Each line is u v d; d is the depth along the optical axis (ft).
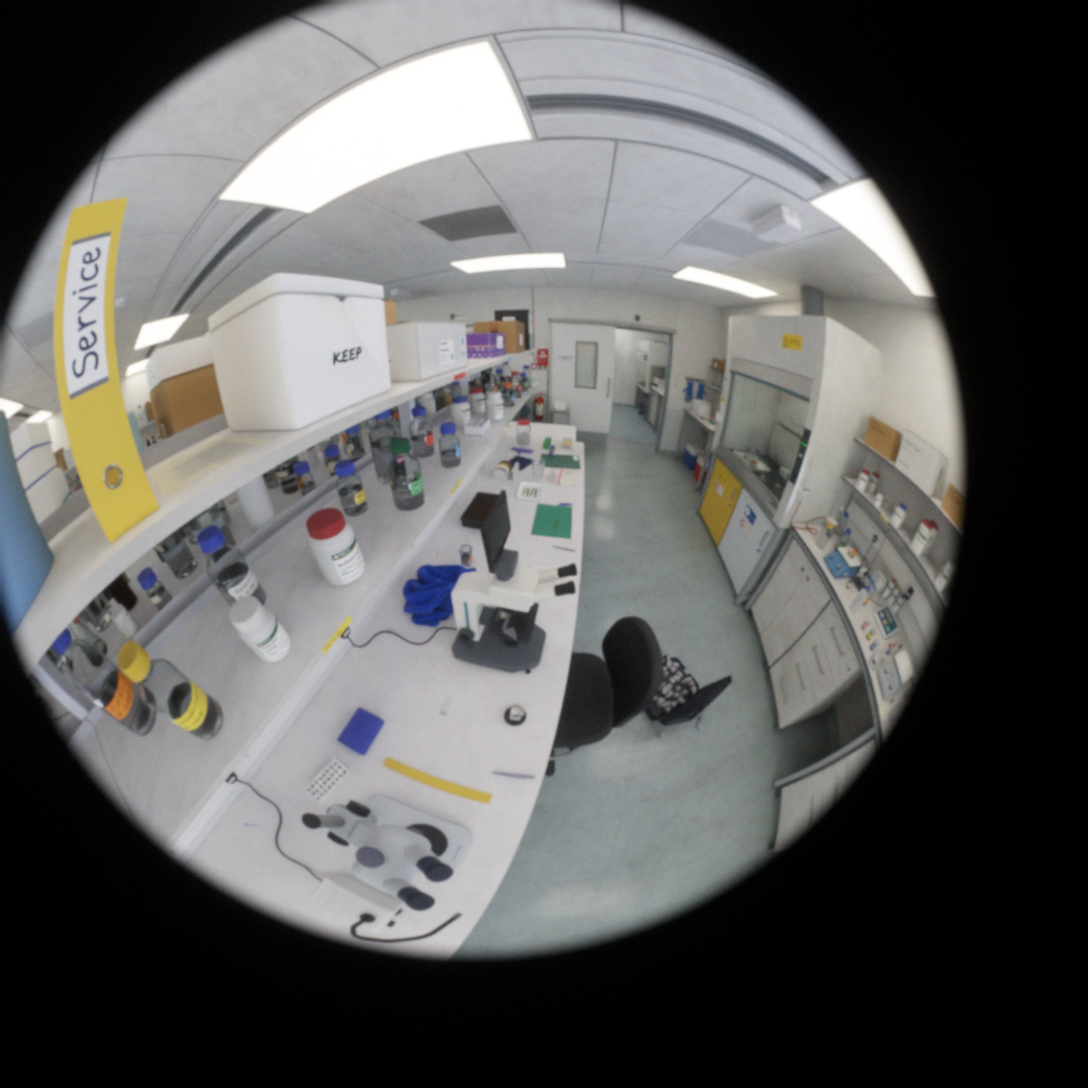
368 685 2.375
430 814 1.136
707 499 8.354
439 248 6.464
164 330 5.312
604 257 6.699
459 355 2.816
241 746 0.561
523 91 0.949
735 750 1.892
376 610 3.326
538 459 7.391
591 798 2.243
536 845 1.556
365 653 2.752
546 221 4.588
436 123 1.504
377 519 2.300
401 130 1.552
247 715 0.726
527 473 6.707
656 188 2.330
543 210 4.035
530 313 6.484
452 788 1.393
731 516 6.565
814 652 1.759
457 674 2.555
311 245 4.481
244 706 0.765
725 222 2.425
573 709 2.688
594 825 1.709
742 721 2.381
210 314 6.461
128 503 0.435
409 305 15.516
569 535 4.568
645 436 17.073
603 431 14.892
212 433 1.374
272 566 1.735
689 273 6.192
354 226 4.131
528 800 1.245
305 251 4.709
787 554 3.700
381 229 4.589
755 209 1.545
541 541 4.509
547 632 2.976
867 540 1.811
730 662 3.787
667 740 2.838
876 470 1.721
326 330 1.227
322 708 2.027
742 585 5.091
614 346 12.740
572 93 0.902
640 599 6.238
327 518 1.555
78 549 0.268
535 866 1.135
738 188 1.341
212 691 0.761
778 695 2.185
